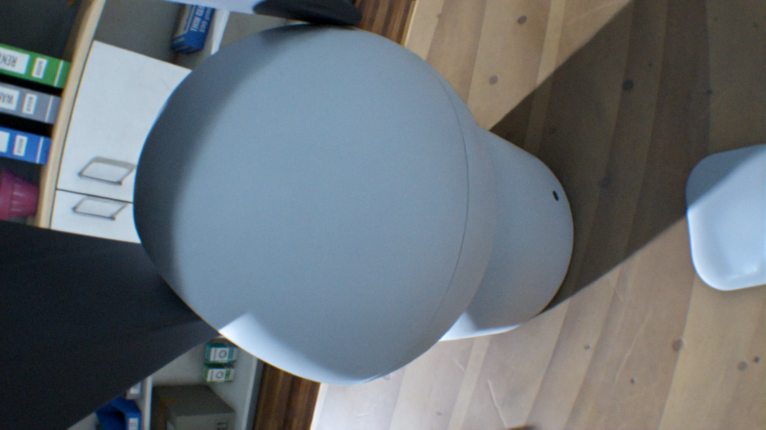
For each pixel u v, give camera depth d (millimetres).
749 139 107
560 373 134
